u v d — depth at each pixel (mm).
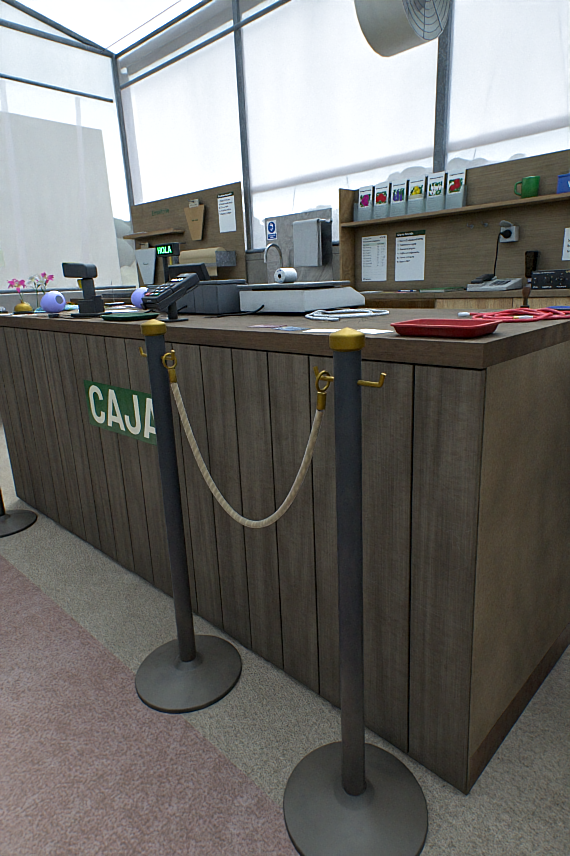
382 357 973
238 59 3959
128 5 4276
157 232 4754
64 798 1122
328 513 1162
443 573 987
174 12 4297
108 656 1526
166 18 4384
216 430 1384
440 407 916
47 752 1231
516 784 1109
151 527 1752
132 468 1755
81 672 1471
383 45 2683
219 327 1330
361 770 1031
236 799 1098
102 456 1892
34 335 2071
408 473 992
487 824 1034
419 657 1072
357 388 836
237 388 1286
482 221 2896
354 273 3533
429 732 1098
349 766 1026
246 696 1357
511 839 1008
